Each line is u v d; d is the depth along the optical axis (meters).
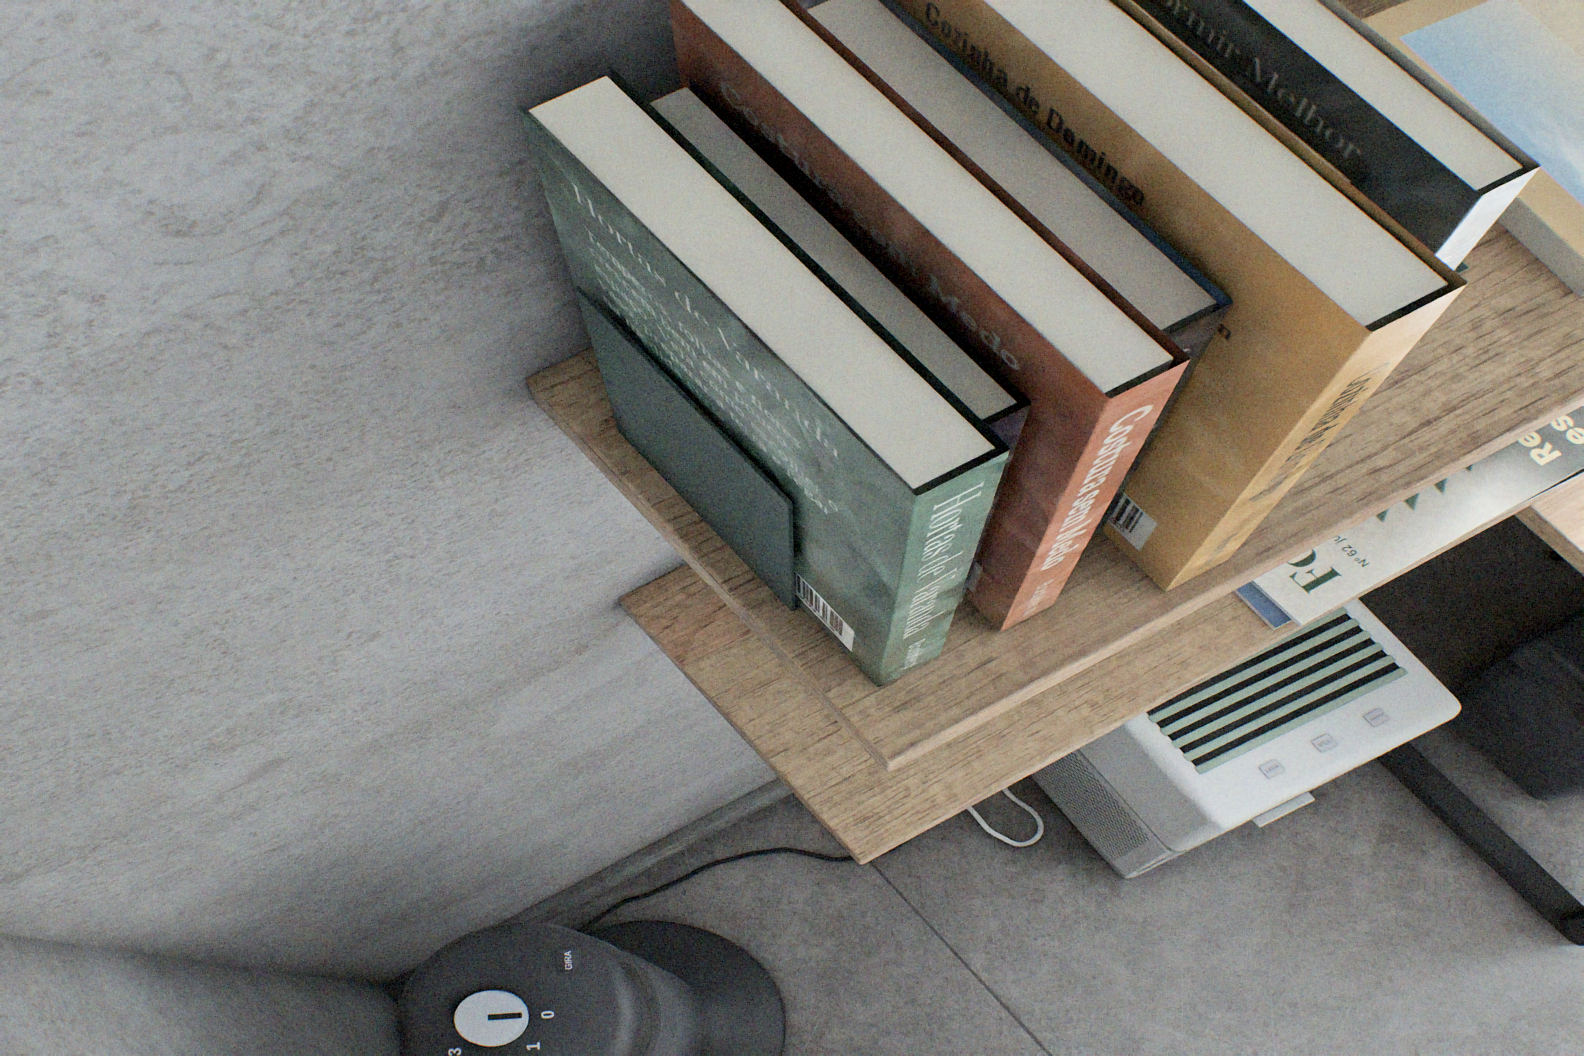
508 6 0.448
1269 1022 1.903
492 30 0.454
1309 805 1.990
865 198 0.426
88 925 1.044
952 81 0.457
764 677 0.960
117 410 0.531
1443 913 1.946
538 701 1.098
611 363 0.561
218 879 1.099
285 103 0.439
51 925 1.004
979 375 0.431
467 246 0.547
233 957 1.334
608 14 0.473
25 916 0.962
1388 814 1.986
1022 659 0.614
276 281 0.510
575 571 0.898
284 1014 1.380
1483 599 2.080
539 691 1.077
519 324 0.614
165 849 0.981
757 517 0.547
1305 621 0.961
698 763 1.585
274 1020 1.339
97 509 0.581
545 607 0.928
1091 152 0.439
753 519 0.555
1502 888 1.956
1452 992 1.914
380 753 1.024
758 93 0.434
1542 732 1.829
